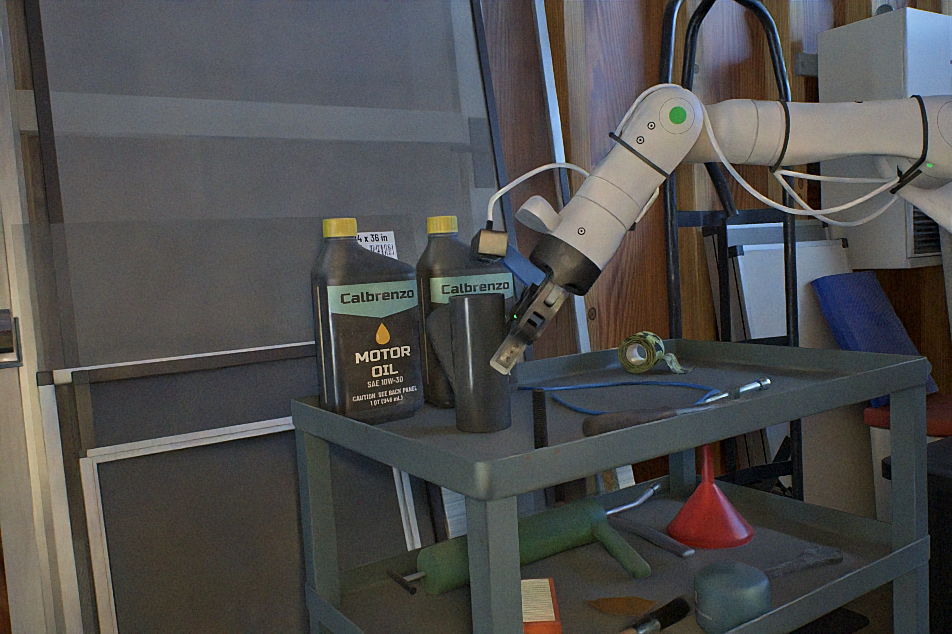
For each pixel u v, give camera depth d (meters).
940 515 1.495
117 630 1.003
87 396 1.058
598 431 0.750
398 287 0.896
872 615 1.683
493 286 0.972
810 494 1.994
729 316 1.662
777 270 2.038
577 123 1.846
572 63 1.833
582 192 0.842
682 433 0.711
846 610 1.696
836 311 2.038
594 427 0.751
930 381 2.062
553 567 1.012
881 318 2.097
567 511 1.059
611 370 1.183
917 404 0.948
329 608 0.871
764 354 1.146
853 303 2.069
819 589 0.839
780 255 2.052
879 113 0.844
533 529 1.014
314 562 0.910
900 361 0.983
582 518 1.058
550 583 0.906
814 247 2.130
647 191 0.837
